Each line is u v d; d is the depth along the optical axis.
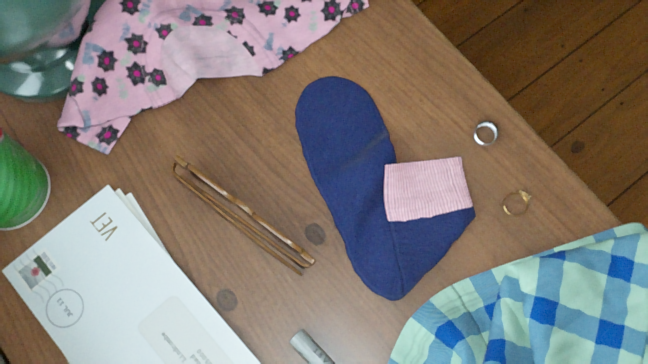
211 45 0.555
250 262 0.505
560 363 0.455
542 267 0.477
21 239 0.512
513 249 0.505
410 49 0.565
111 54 0.535
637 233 0.496
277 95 0.552
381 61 0.561
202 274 0.502
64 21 0.456
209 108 0.548
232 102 0.550
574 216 0.514
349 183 0.514
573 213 0.515
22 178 0.477
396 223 0.506
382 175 0.509
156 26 0.542
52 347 0.485
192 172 0.530
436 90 0.552
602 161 1.383
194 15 0.555
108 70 0.534
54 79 0.536
